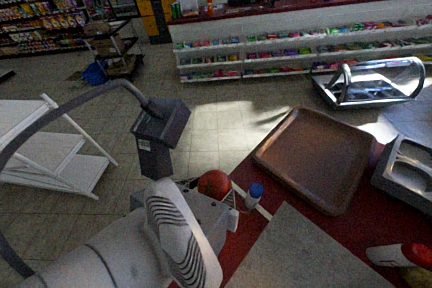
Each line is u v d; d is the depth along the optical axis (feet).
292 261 1.361
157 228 0.398
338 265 1.314
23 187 5.366
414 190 1.361
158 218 0.403
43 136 4.555
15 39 14.172
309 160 1.889
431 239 1.363
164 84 8.974
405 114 5.713
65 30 14.375
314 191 1.649
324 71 7.292
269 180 1.860
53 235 4.247
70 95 9.281
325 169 1.794
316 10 6.231
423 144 1.636
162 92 8.433
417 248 1.006
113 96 8.692
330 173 1.758
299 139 2.106
